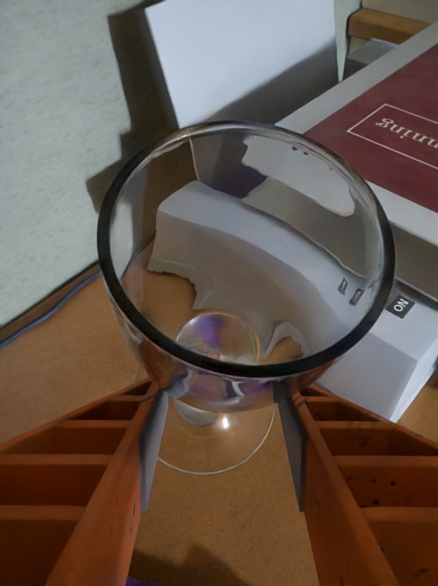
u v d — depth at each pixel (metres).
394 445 0.090
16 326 0.472
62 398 0.418
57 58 0.382
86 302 0.488
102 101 0.433
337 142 0.337
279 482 0.361
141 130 0.484
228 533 0.341
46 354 0.449
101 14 0.391
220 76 0.424
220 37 0.410
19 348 0.455
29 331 0.467
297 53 0.484
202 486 0.363
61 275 0.503
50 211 0.451
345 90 0.383
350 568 0.057
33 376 0.434
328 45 0.513
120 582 0.072
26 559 0.061
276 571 0.324
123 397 0.106
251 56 0.442
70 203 0.464
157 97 0.478
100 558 0.060
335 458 0.077
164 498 0.358
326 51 0.514
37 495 0.076
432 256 0.315
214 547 0.335
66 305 0.486
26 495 0.076
